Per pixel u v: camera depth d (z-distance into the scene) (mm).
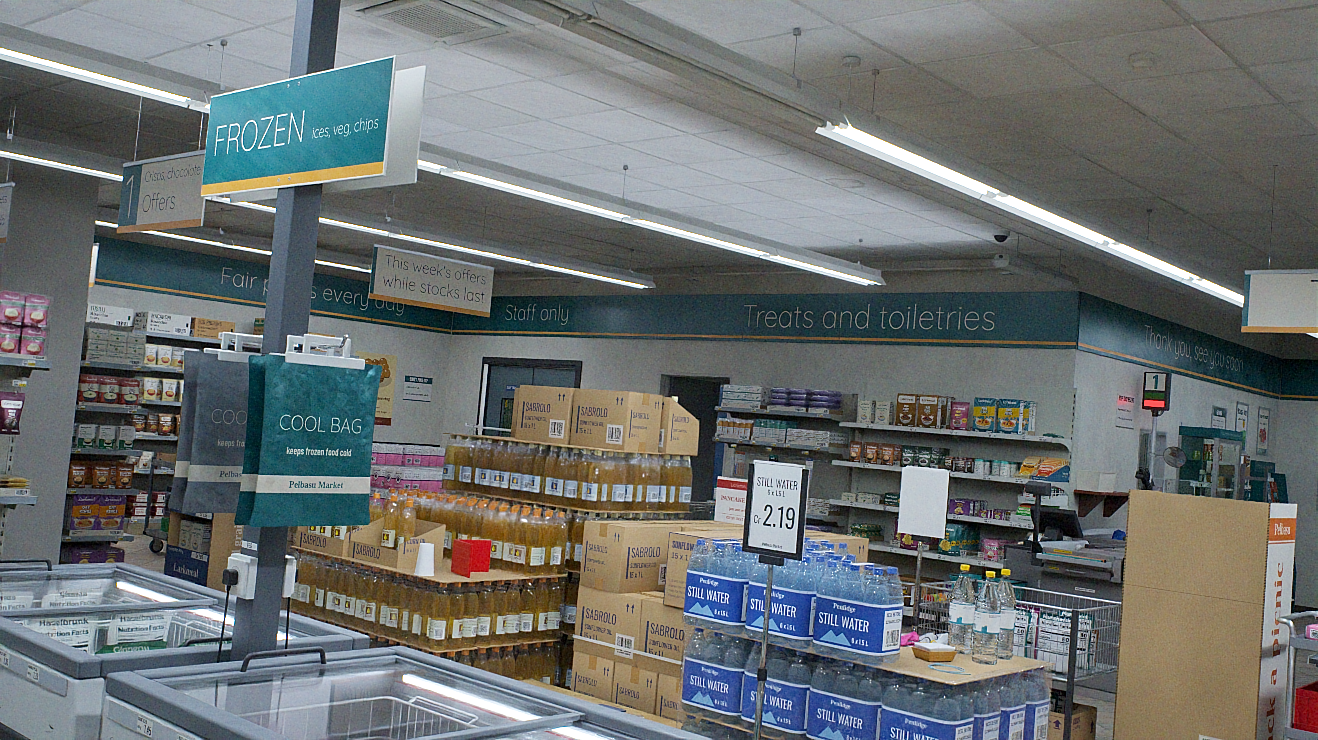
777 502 4096
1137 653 5450
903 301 11289
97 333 8970
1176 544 5383
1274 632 5244
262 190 3332
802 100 5036
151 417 12381
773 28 5149
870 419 11023
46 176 8602
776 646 4344
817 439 11303
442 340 15482
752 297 12446
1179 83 5419
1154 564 5437
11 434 6323
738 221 9949
